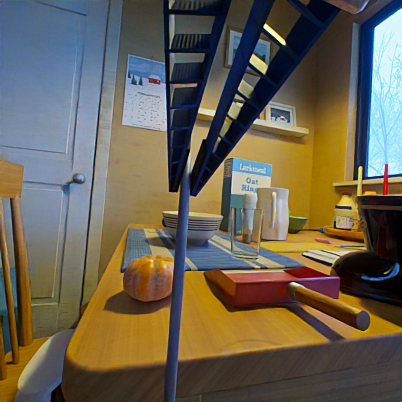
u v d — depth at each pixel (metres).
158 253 0.415
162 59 1.387
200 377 0.148
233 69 0.086
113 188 1.298
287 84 1.639
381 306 0.255
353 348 0.184
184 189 0.117
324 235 0.990
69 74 1.248
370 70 1.397
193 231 0.492
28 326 0.578
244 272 0.339
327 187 1.534
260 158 1.569
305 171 1.673
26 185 1.189
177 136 0.105
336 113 1.511
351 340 0.184
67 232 1.231
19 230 0.585
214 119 0.103
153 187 1.361
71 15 1.260
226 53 1.490
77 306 1.239
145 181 1.348
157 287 0.210
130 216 1.322
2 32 1.164
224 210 0.877
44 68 1.215
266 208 0.722
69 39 1.250
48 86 1.219
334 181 1.482
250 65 0.074
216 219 0.508
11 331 0.508
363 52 1.423
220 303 0.231
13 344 0.509
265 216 0.719
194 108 0.087
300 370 0.169
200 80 0.078
